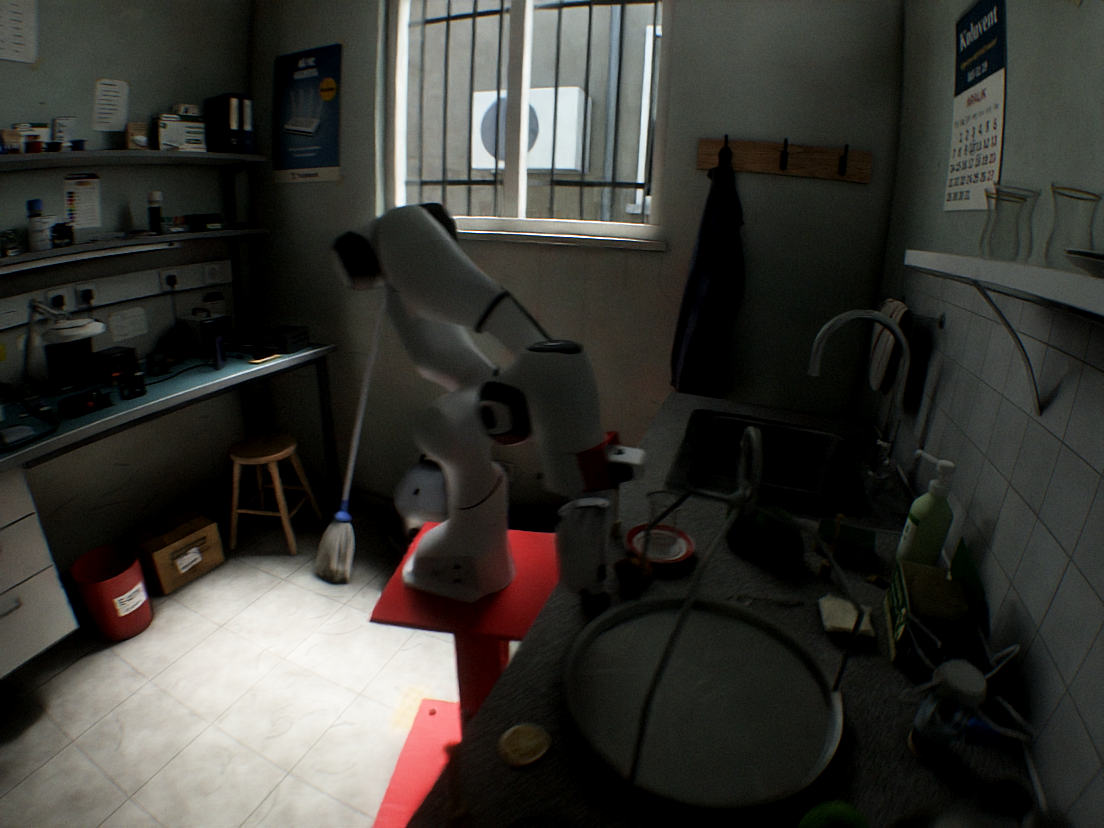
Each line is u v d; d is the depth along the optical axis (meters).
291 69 2.075
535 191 3.809
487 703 0.542
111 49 1.483
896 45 1.368
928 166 1.159
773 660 0.608
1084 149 0.478
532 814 0.425
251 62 2.135
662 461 1.157
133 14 1.510
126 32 1.514
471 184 2.163
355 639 1.779
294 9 1.984
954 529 0.805
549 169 3.457
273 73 2.114
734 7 1.496
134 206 1.799
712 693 0.561
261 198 2.333
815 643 0.640
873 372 1.203
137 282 1.831
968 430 0.812
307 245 2.318
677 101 1.653
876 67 1.414
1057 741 0.394
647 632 0.654
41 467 1.584
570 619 0.677
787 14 1.451
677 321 1.761
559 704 0.547
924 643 0.574
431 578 1.004
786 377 1.807
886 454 1.070
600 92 3.445
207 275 2.139
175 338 2.078
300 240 2.323
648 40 3.184
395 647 1.763
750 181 1.657
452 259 0.739
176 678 1.488
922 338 1.116
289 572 2.093
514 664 0.598
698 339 1.707
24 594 1.127
